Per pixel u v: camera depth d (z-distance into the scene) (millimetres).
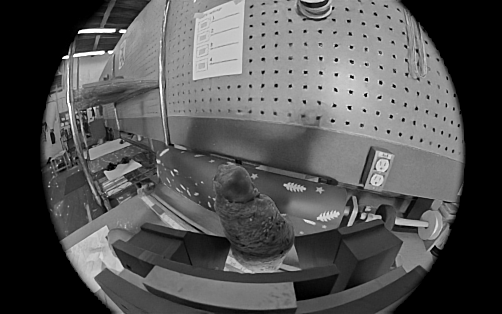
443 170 172
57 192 1109
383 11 141
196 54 428
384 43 184
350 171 332
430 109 169
